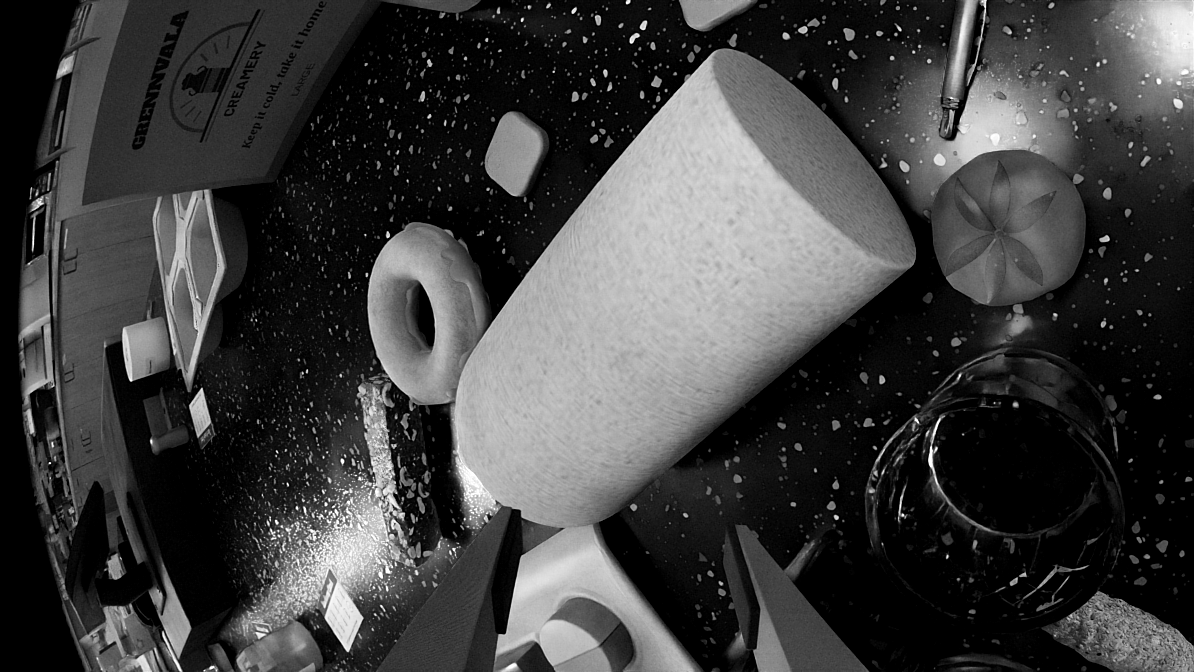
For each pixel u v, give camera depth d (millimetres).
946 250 273
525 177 346
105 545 473
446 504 412
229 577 582
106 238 1209
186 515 567
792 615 121
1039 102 294
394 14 364
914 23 299
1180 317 295
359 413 423
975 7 286
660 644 368
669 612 379
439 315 338
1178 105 281
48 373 966
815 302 244
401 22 363
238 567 561
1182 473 305
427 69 362
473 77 354
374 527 442
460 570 106
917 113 305
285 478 475
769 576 134
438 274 336
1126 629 302
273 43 304
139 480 494
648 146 234
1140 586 318
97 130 178
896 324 322
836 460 339
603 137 340
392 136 376
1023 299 278
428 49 360
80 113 145
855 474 338
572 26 335
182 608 493
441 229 354
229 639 644
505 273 367
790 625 117
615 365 243
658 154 229
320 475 454
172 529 531
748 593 129
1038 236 261
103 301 1377
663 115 237
